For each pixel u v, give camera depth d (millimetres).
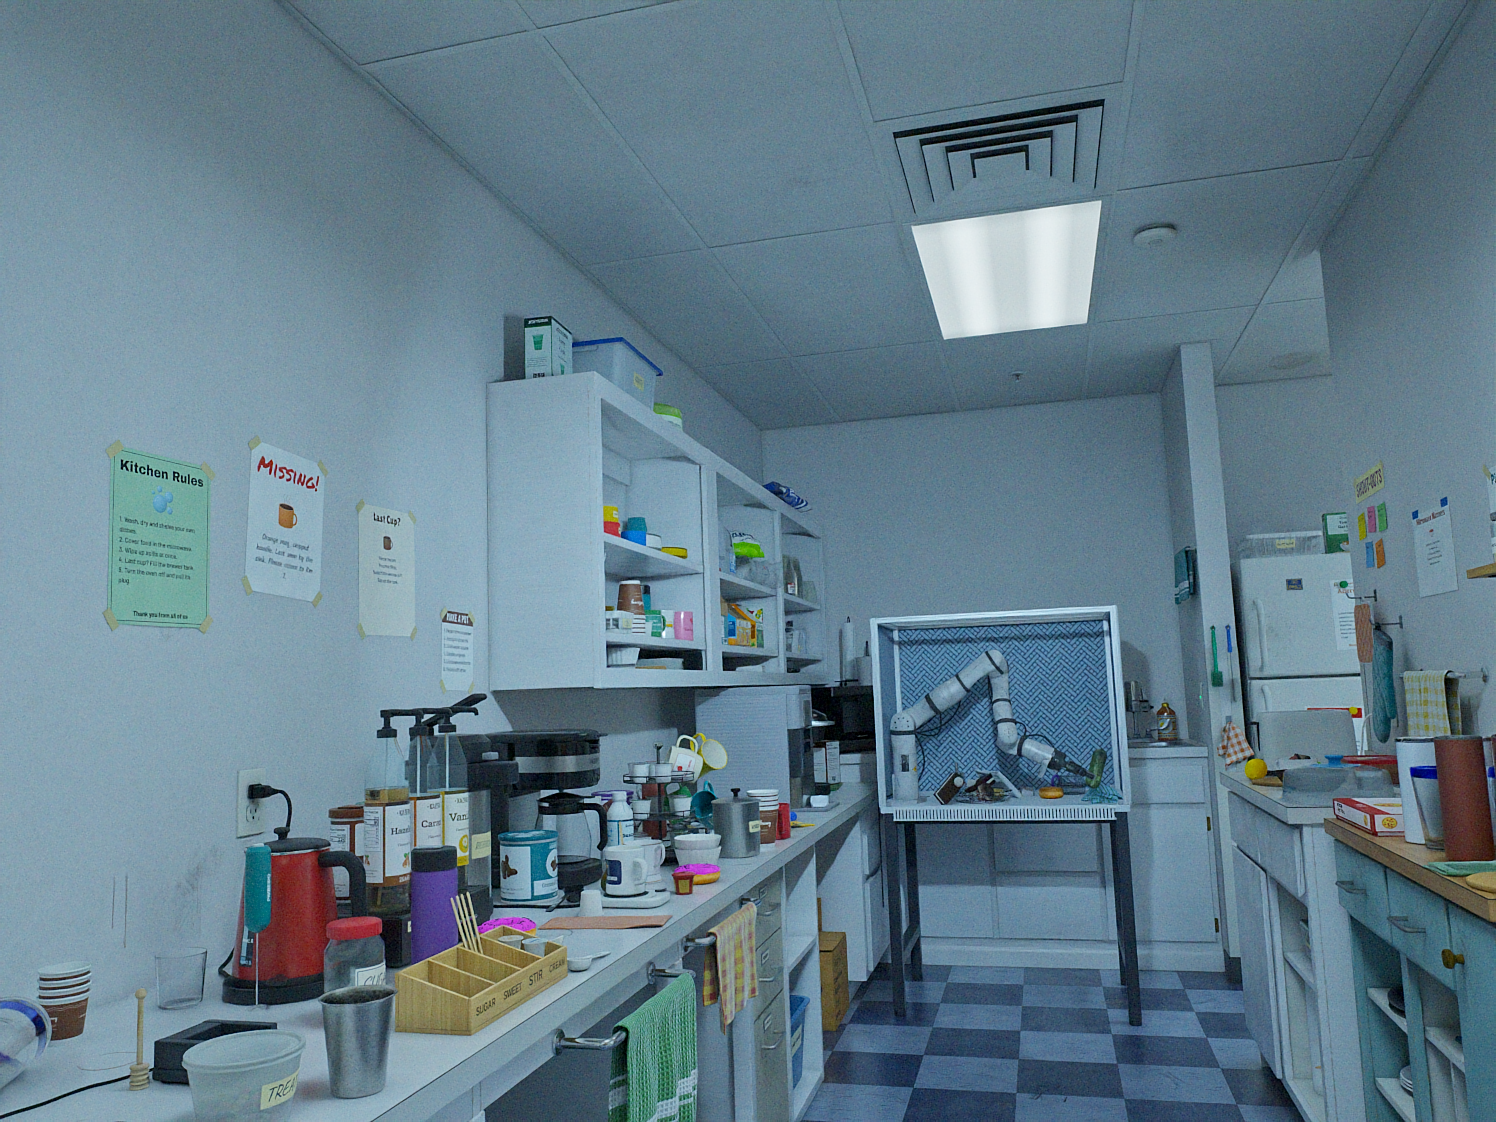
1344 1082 2492
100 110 1733
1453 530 2655
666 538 3816
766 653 4537
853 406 5507
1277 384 5292
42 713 1565
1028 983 4467
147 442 1786
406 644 2483
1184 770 4640
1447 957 1722
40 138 1622
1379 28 2399
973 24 2340
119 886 1675
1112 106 2687
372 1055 1215
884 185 3075
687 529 3800
